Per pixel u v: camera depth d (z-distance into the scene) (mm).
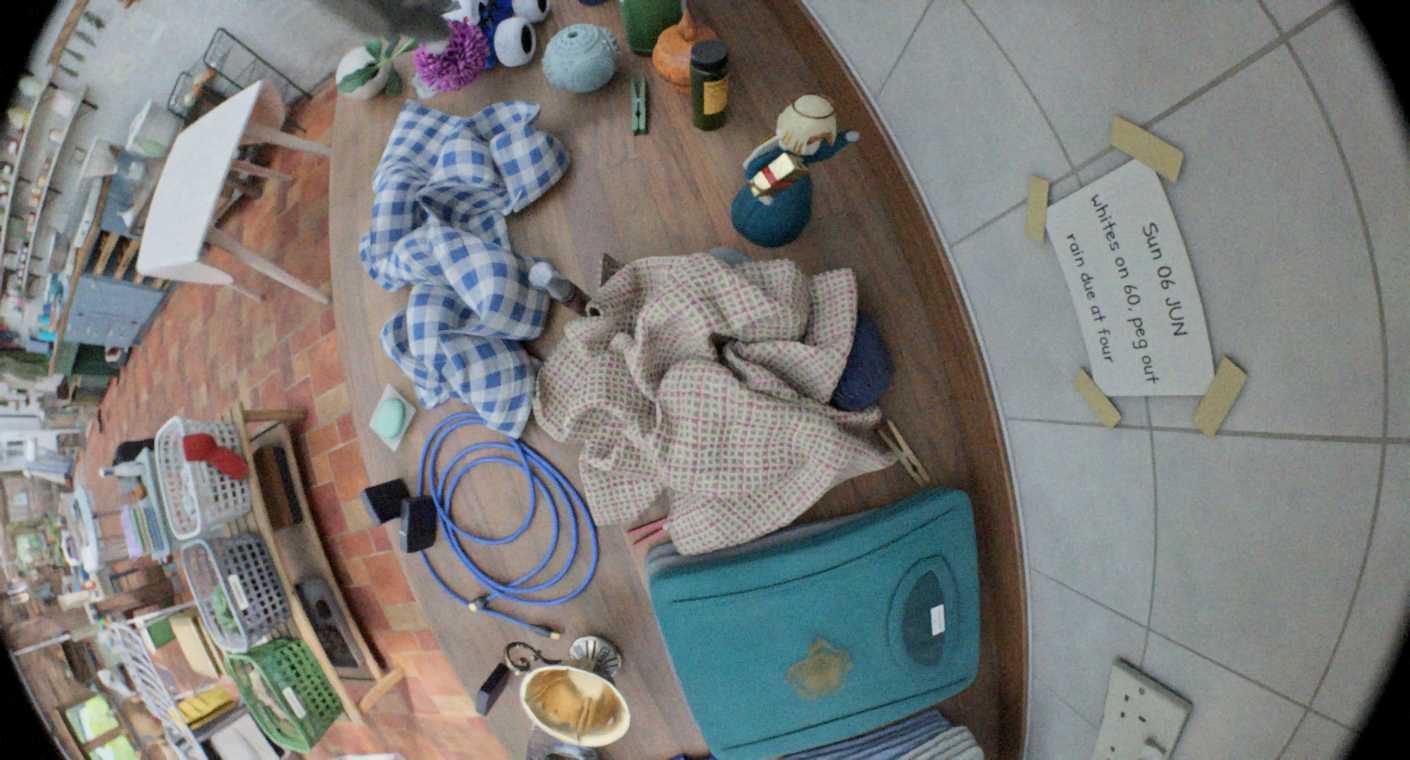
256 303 1296
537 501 364
